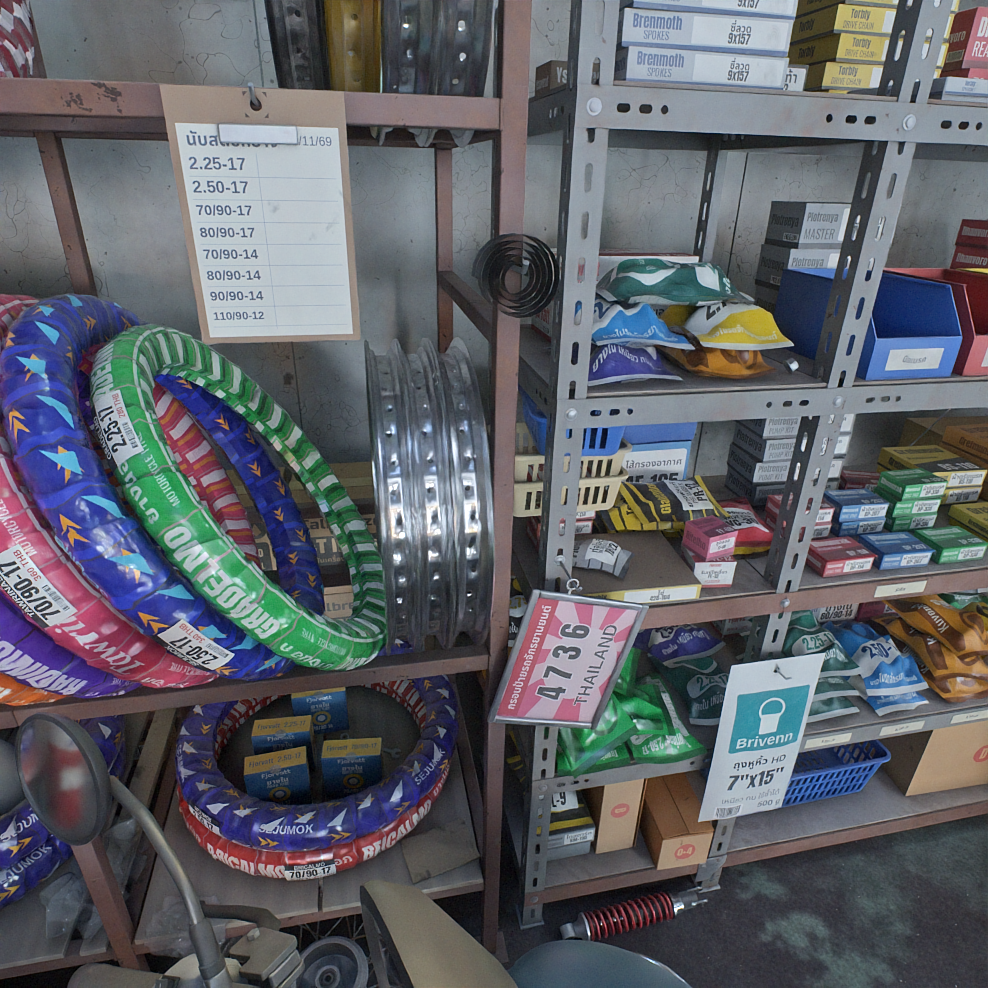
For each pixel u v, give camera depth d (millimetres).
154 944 1080
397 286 1673
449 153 1130
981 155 1294
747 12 721
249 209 632
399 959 128
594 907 1384
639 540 1143
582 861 1354
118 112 591
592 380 877
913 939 1335
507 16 620
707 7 709
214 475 1118
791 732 1181
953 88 791
